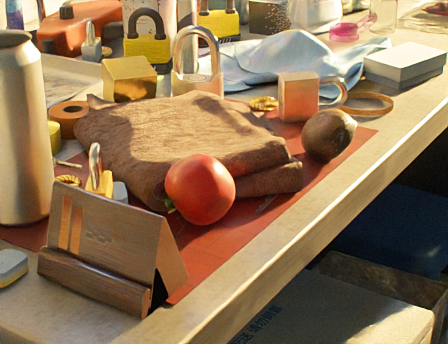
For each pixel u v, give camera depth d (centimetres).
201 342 63.2
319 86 103.5
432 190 211.0
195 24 104.5
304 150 89.0
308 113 95.6
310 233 75.4
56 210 68.4
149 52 111.0
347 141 84.7
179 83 101.9
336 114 85.6
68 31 117.5
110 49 120.5
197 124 88.2
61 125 93.8
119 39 127.1
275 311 141.3
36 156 73.9
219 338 65.4
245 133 84.7
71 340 61.7
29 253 72.9
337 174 84.0
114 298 64.6
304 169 85.0
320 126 85.3
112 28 122.7
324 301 143.4
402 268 176.5
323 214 77.2
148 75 97.6
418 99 100.8
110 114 92.4
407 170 212.4
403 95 102.2
